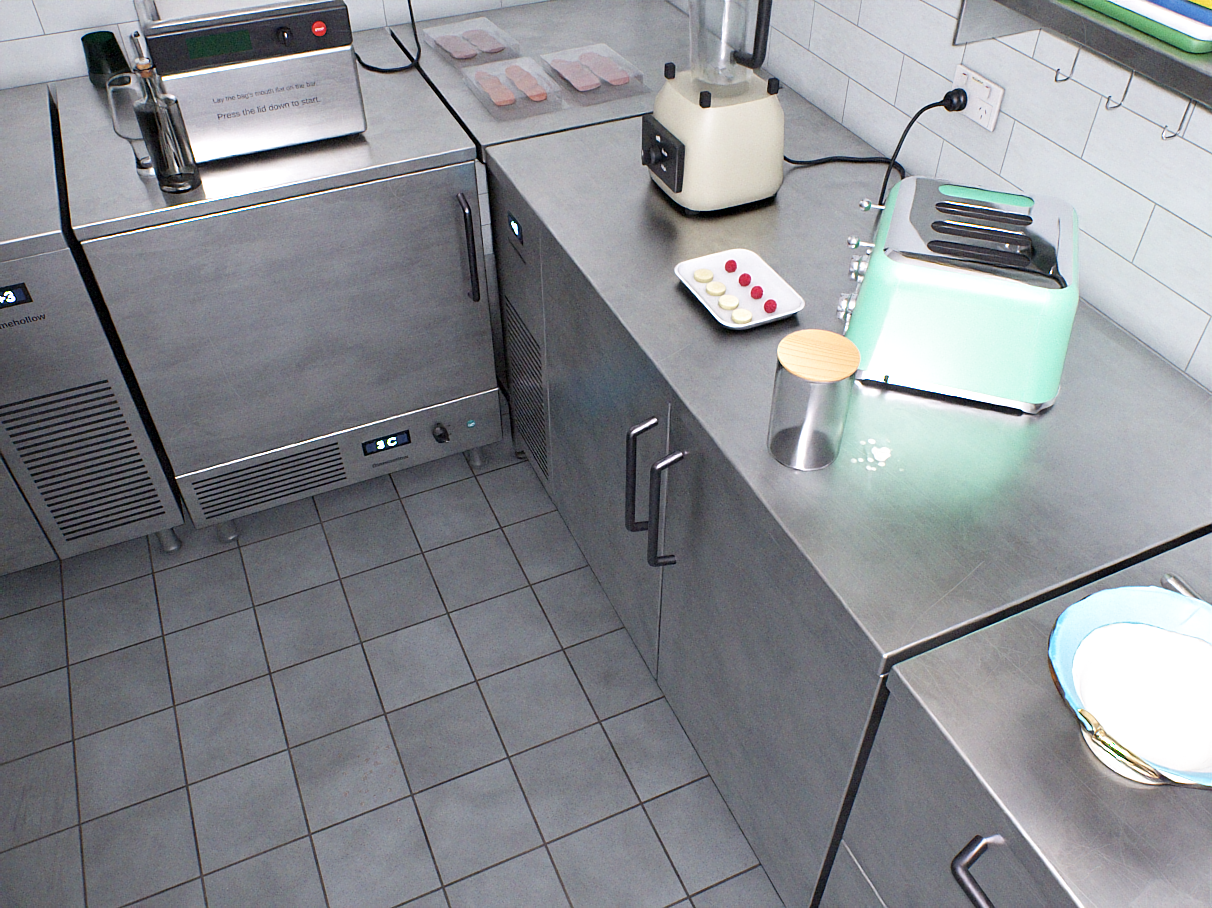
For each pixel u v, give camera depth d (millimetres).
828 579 1200
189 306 1990
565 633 2257
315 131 1988
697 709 1811
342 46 1911
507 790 1980
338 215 2000
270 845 1898
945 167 1833
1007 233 1458
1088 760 1025
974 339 1370
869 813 1284
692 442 1475
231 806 1956
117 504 2212
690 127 1722
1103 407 1428
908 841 1207
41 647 2230
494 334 2702
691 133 1722
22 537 2164
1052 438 1381
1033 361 1362
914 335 1395
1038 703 1075
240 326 2064
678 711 1922
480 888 1839
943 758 1064
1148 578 1200
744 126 1727
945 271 1338
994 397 1414
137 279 1912
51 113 2154
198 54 1812
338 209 1992
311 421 2287
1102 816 981
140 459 2163
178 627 2270
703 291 1630
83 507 2180
